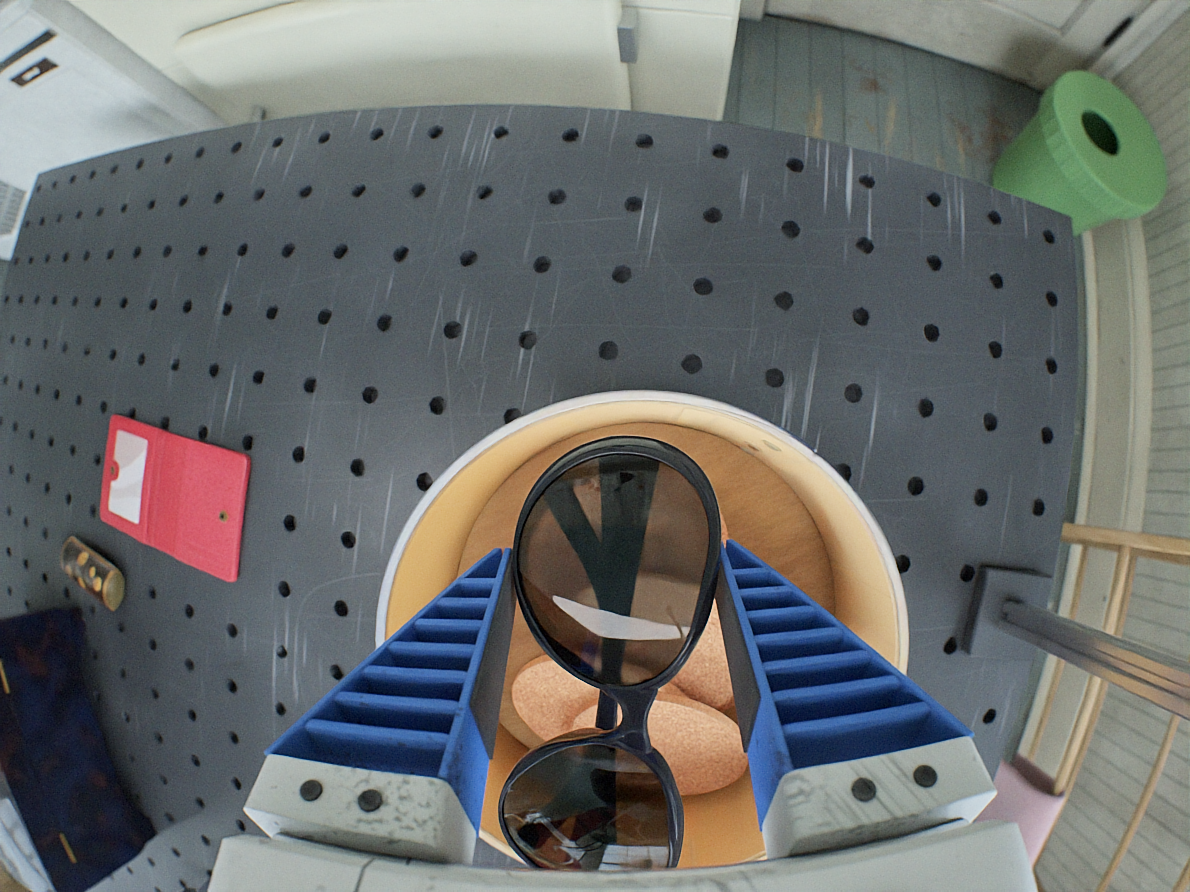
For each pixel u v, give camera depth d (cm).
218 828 36.1
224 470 36.0
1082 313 95.3
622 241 33.9
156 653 37.2
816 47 104.7
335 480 35.5
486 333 34.7
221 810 36.1
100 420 38.9
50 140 51.8
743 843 23.1
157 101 48.5
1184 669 13.6
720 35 39.5
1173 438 68.9
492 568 14.5
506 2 35.2
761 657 10.9
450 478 24.0
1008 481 30.4
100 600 36.3
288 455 36.0
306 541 35.6
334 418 35.7
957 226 31.4
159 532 37.1
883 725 8.4
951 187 31.5
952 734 7.8
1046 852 72.5
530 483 33.0
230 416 36.8
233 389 36.9
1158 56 59.7
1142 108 69.4
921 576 31.0
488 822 23.8
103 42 36.6
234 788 36.0
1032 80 93.9
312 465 35.8
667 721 25.6
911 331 31.6
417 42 40.7
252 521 36.2
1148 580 70.5
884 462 31.6
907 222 31.8
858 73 103.3
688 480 13.7
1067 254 30.2
